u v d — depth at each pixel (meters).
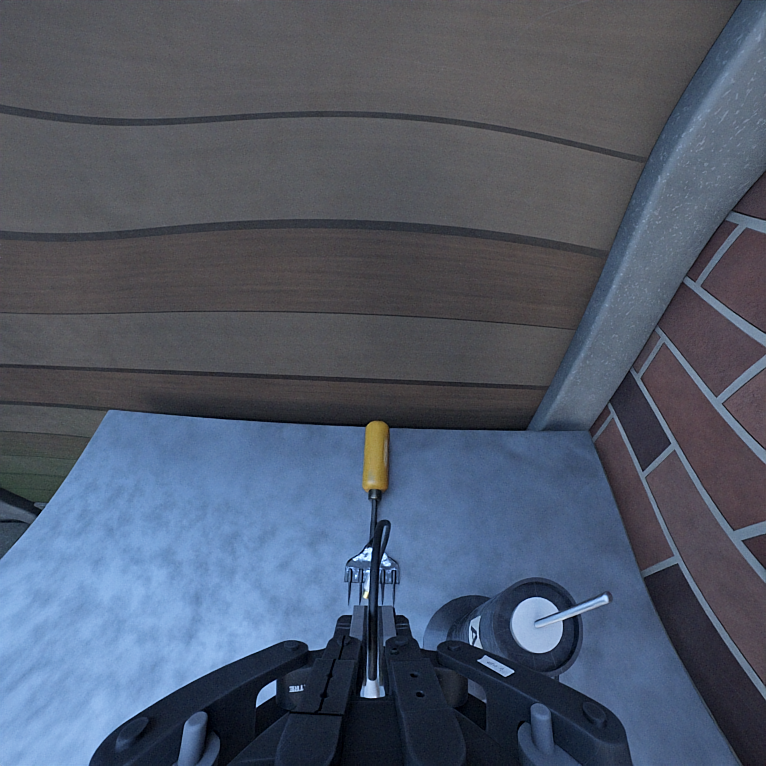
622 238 0.324
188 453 0.418
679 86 0.235
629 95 0.239
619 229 0.328
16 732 0.226
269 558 0.338
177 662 0.255
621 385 0.462
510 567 0.344
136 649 0.258
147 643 0.262
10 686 0.241
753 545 0.253
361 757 0.060
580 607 0.137
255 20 0.211
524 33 0.215
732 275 0.278
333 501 0.392
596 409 0.499
